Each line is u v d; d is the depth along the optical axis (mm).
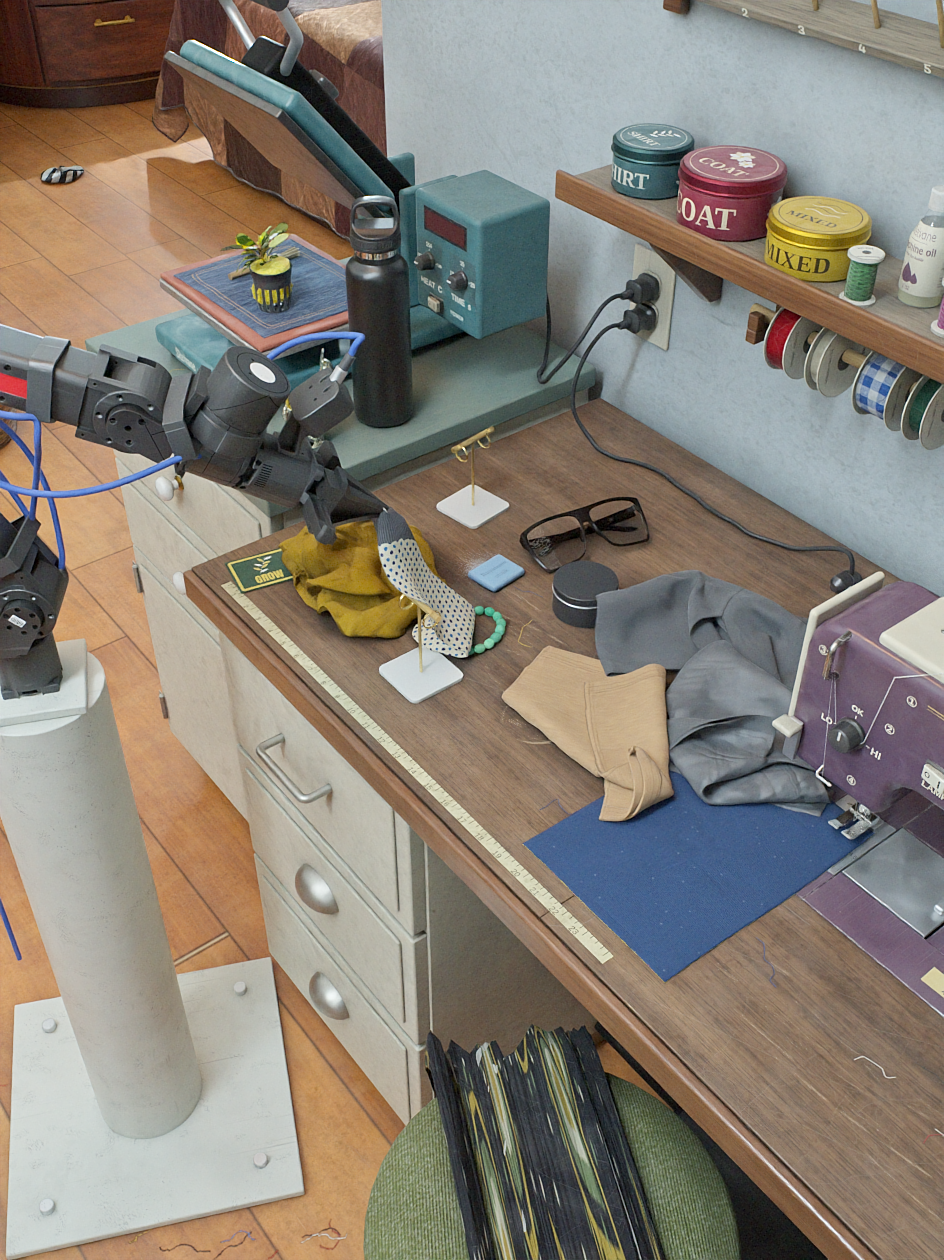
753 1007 1032
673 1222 1169
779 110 1356
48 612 1217
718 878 1128
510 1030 1646
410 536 1268
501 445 1657
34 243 3925
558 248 1728
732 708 1273
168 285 1709
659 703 1256
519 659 1346
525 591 1431
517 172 1733
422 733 1264
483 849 1154
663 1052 1002
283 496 1167
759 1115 962
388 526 1242
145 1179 1700
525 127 1685
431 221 1568
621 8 1474
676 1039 1010
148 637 2544
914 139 1244
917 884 1125
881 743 1020
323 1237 1656
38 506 2881
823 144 1329
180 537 1793
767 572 1458
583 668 1328
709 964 1062
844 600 1049
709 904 1107
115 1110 1703
